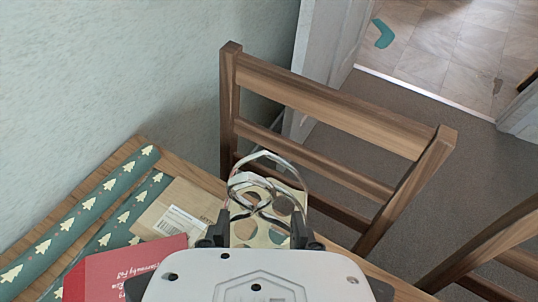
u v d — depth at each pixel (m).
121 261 0.489
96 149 0.603
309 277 0.140
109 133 0.615
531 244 1.351
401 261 1.279
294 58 0.986
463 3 2.590
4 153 0.446
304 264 0.149
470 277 0.613
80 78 0.502
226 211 0.228
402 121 0.481
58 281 0.474
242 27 0.885
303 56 0.963
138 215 0.545
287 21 1.152
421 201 1.449
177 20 0.642
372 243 0.687
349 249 1.299
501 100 1.893
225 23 0.801
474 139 1.692
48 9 0.412
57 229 0.480
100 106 0.565
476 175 1.551
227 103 0.634
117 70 0.563
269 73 0.548
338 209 0.688
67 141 0.533
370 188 0.600
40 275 0.478
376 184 0.589
